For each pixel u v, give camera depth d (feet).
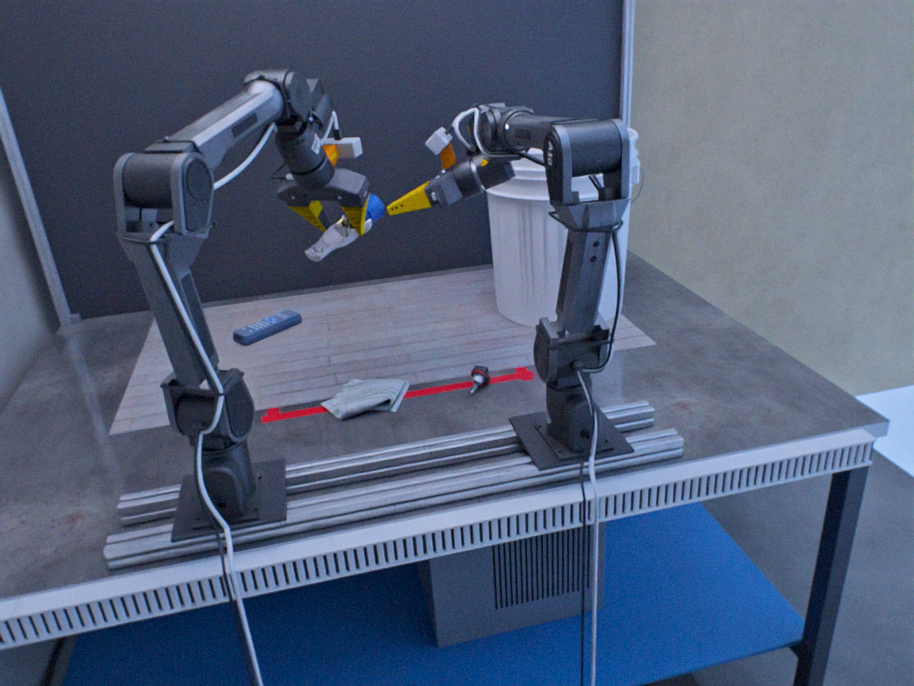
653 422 3.586
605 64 5.555
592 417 2.996
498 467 3.192
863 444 3.393
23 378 4.803
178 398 2.856
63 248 5.165
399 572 4.982
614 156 2.625
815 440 3.416
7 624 2.714
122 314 5.442
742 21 6.121
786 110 6.548
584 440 3.179
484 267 5.920
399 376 4.240
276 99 3.079
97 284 5.318
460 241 5.849
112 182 5.069
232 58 4.937
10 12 4.542
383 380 4.146
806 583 5.676
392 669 4.252
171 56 4.847
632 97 6.154
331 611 4.694
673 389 3.916
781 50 6.308
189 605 2.860
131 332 5.109
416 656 4.327
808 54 6.383
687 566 4.869
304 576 2.937
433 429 3.691
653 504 3.230
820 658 4.198
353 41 5.073
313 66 5.077
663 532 5.190
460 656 4.307
